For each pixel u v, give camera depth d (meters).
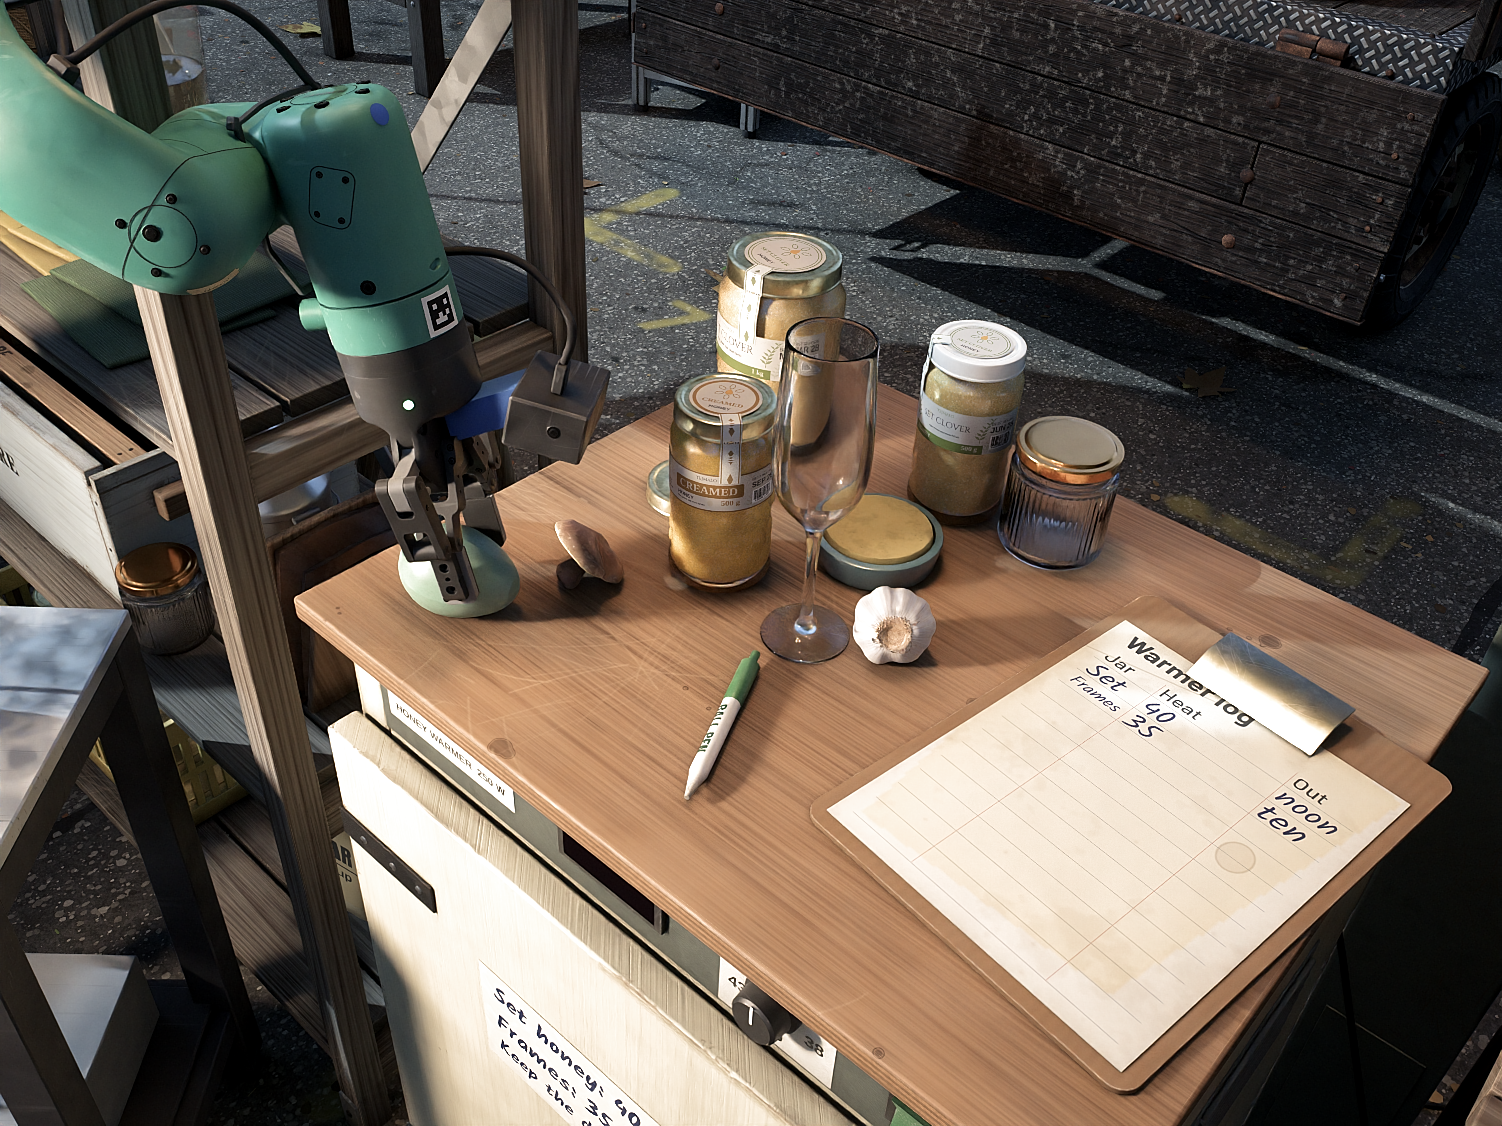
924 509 0.953
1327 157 2.061
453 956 0.975
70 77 0.628
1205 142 2.180
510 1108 1.040
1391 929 1.111
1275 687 0.830
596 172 3.520
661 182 3.487
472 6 4.622
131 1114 1.281
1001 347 0.916
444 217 3.258
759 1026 0.713
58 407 1.313
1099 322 2.984
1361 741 0.814
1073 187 2.366
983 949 0.682
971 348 0.913
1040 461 0.894
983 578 0.930
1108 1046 0.641
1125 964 0.679
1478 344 2.989
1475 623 2.205
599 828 0.739
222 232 0.657
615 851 0.727
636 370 2.724
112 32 0.638
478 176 3.464
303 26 4.342
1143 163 2.264
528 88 0.990
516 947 0.883
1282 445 2.614
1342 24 2.045
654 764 0.778
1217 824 0.755
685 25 2.819
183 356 0.853
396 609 0.875
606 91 4.010
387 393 0.754
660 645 0.860
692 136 3.753
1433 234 3.032
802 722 0.811
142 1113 1.282
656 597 0.897
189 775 1.551
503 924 0.881
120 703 1.118
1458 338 3.007
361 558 1.119
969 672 0.853
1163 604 0.910
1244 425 2.666
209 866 1.553
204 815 1.595
